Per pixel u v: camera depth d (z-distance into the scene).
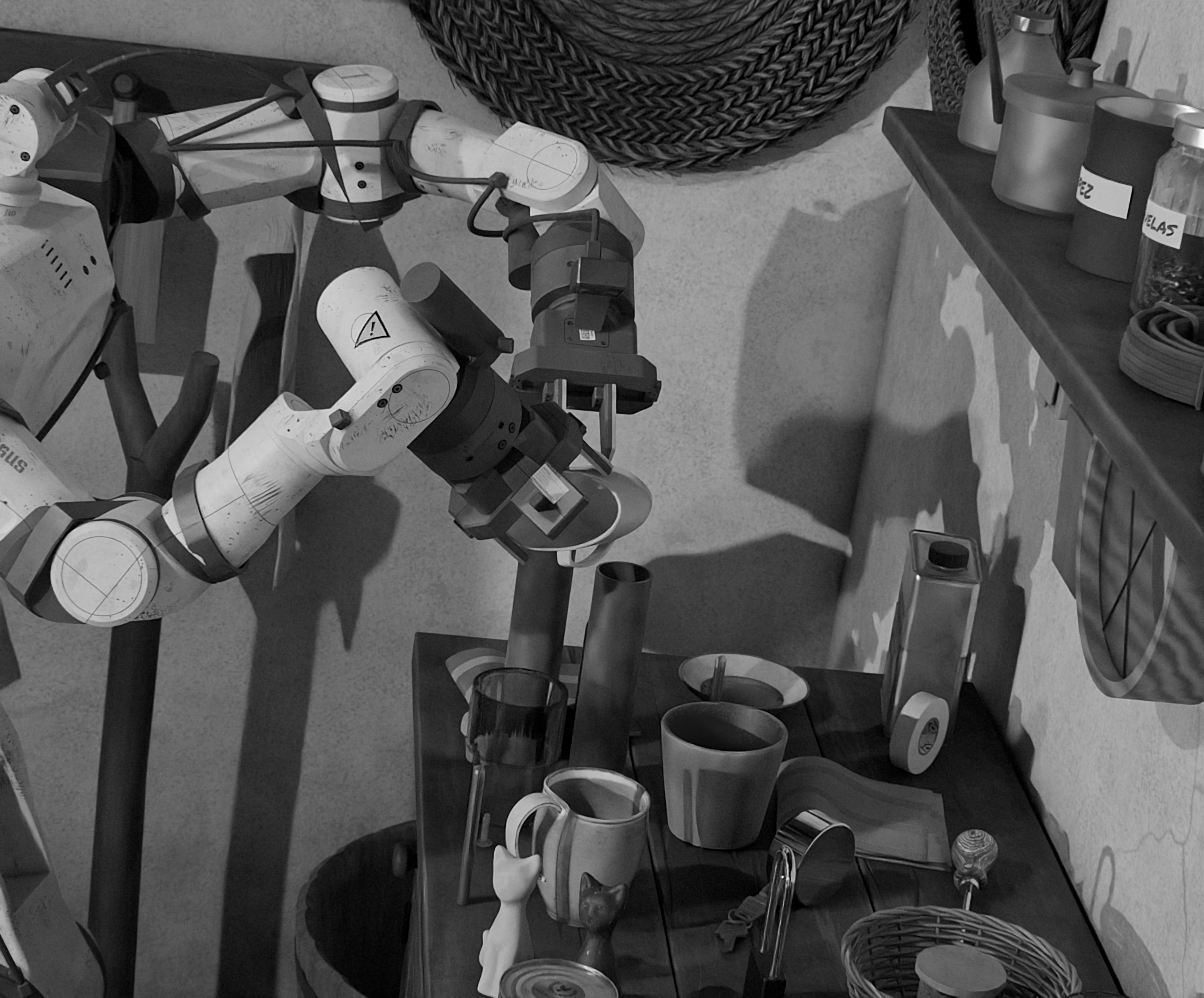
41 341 2.275
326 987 3.156
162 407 3.395
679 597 3.532
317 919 3.335
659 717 2.643
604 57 3.271
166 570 2.110
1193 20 2.339
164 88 3.236
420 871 2.340
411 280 2.087
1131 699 2.137
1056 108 2.230
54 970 2.513
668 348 3.417
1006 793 2.587
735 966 2.225
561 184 2.435
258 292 3.196
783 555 3.523
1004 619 2.752
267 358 3.344
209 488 2.109
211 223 3.320
